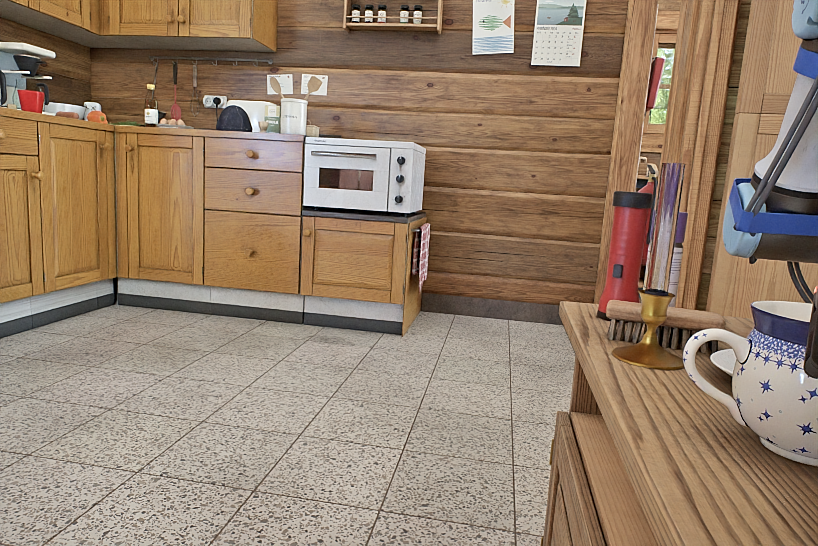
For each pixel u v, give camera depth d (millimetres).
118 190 2795
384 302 2644
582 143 2968
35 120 2303
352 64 3114
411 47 3047
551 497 887
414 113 3096
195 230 2755
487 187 3087
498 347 2614
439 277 3202
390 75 3087
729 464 375
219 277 2769
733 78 1800
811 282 1723
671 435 415
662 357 585
